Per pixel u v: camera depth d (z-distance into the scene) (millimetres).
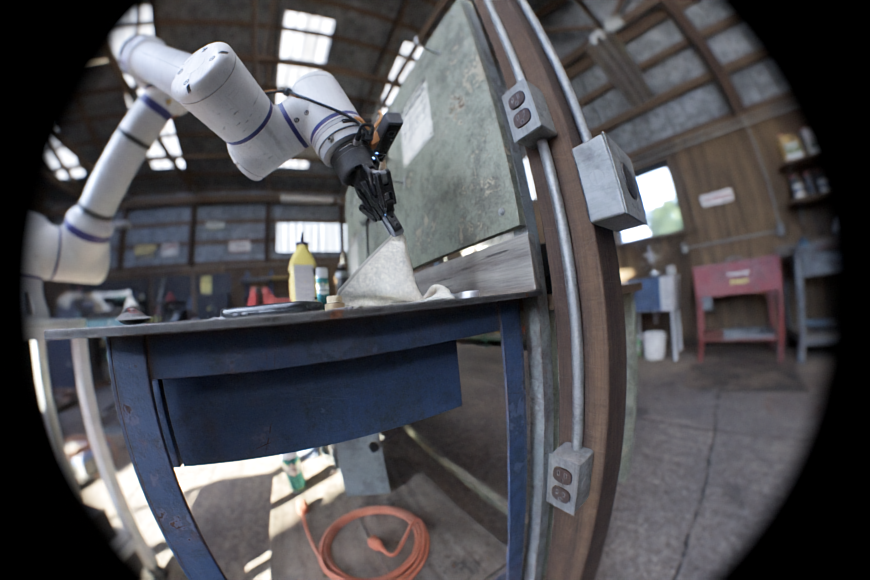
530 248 400
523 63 353
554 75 342
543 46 341
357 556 424
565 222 329
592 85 2730
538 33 339
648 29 1741
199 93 181
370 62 4028
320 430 302
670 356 1952
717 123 1428
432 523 545
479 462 1117
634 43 1987
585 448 308
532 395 454
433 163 683
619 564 386
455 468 861
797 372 717
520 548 388
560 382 362
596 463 293
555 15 2819
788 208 1003
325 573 360
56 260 262
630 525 506
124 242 3973
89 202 320
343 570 376
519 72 347
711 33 1127
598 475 287
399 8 3105
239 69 205
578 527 298
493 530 662
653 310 1965
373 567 393
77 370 290
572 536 304
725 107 1371
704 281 1552
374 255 383
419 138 742
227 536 541
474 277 530
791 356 916
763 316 1299
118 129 318
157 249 4559
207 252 5336
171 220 4792
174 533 132
